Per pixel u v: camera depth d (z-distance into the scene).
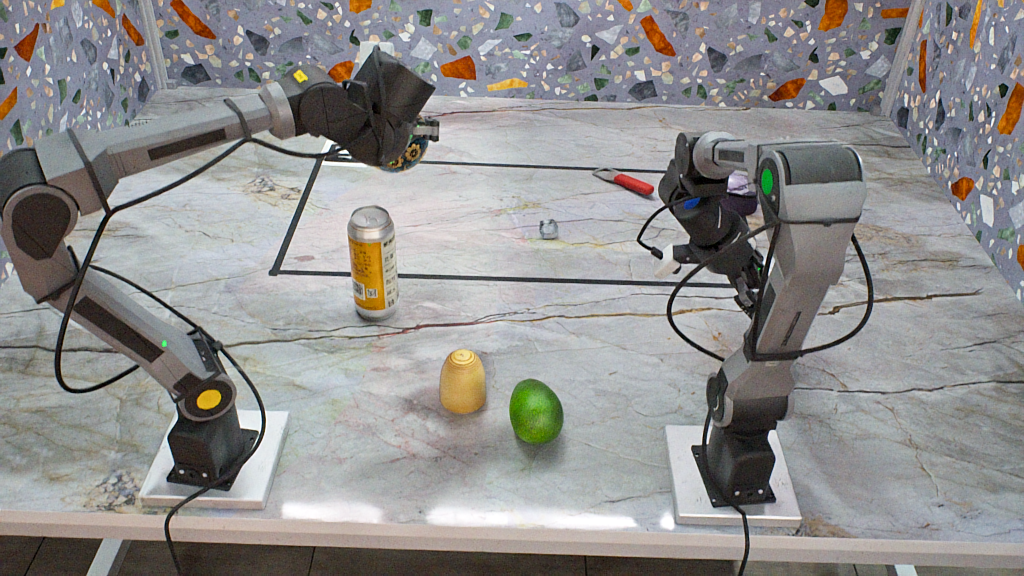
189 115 0.836
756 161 0.846
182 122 0.825
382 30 1.841
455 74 1.898
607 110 1.898
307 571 1.909
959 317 1.363
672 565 1.952
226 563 1.917
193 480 1.026
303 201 1.566
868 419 1.180
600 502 1.054
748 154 0.865
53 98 1.477
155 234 1.469
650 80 1.899
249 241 1.462
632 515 1.040
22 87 1.382
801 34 1.833
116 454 1.088
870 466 1.113
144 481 1.035
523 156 1.723
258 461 1.063
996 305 1.391
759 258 1.200
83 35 1.571
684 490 1.050
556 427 1.091
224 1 1.809
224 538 1.057
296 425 1.137
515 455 1.109
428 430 1.138
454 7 1.810
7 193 0.757
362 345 1.265
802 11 1.803
